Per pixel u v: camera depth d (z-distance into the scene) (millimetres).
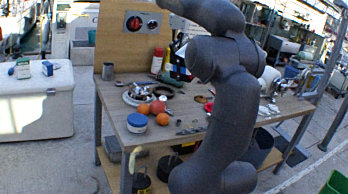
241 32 559
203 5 594
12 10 4726
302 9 6029
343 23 1768
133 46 1499
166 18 1505
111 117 1082
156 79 1572
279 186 1977
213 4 564
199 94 1503
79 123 2234
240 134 492
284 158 2029
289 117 1545
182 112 1262
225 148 503
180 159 1625
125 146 930
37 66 1833
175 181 534
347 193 1424
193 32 1663
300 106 1705
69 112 1851
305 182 2067
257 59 550
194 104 1369
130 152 961
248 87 471
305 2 5914
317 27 6906
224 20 533
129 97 1225
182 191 519
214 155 515
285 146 2605
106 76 1391
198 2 617
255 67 552
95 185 1616
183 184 521
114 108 1156
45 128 1802
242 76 483
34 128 1743
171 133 1074
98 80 1387
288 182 2042
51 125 1820
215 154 514
